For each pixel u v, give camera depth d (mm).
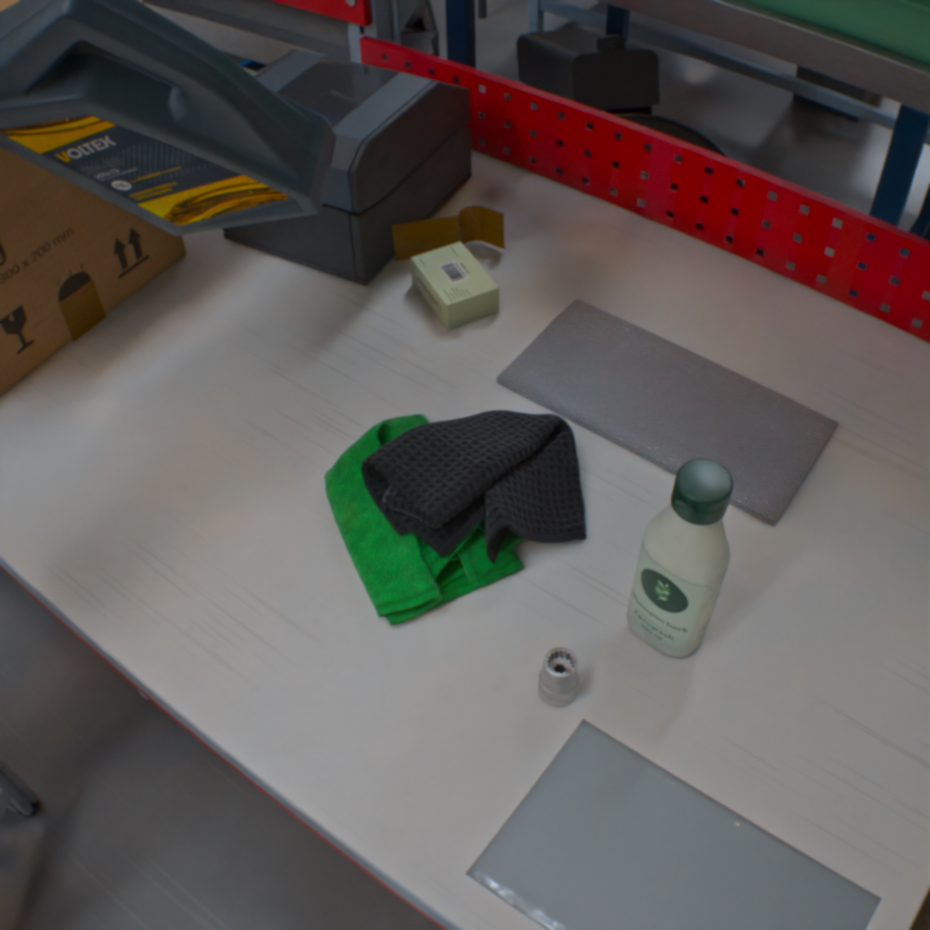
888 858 651
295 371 984
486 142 1204
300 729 738
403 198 1053
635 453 902
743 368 969
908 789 684
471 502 809
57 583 828
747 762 707
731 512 856
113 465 912
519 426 863
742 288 1048
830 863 652
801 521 847
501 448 827
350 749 726
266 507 875
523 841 677
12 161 847
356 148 948
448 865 667
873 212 1532
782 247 1031
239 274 1086
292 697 755
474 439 837
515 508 816
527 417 875
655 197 1097
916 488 866
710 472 641
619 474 887
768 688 746
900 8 786
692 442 909
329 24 1388
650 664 764
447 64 1159
